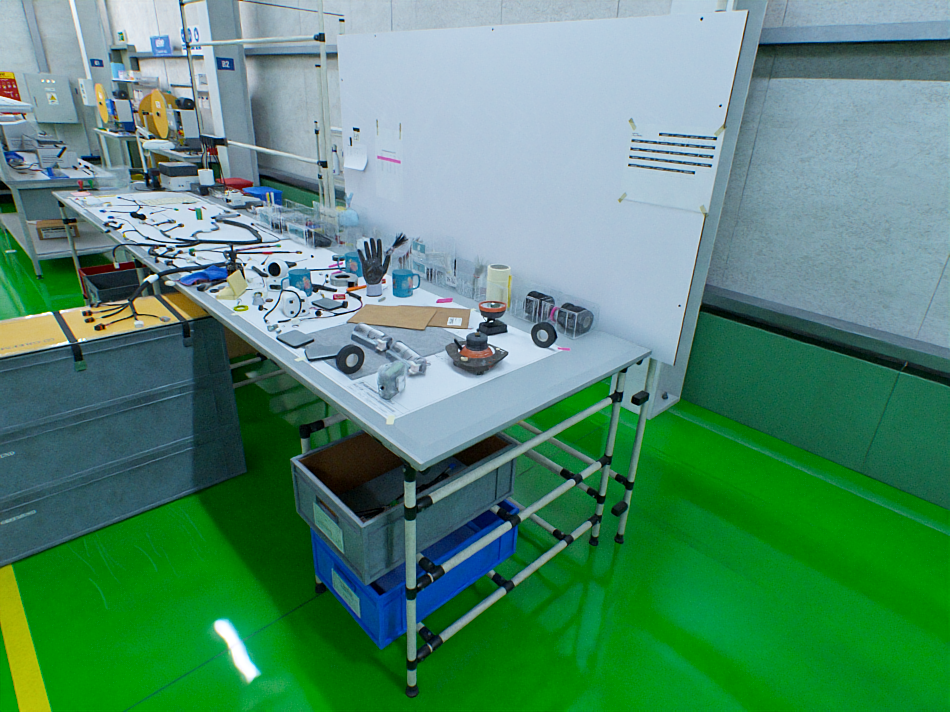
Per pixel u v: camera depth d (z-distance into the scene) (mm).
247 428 3027
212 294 2263
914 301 2678
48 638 1847
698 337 3396
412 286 2357
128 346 2140
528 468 2829
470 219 2504
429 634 1751
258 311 2120
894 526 2570
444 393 1613
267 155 7135
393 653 1860
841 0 2582
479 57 2224
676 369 3498
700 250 3188
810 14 2680
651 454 2999
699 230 1764
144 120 7601
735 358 3263
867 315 2833
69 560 2146
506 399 1601
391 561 1594
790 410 3114
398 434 1409
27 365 1937
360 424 1470
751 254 3163
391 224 2948
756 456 3033
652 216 1867
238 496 2526
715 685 1816
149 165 8124
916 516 2643
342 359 1645
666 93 1727
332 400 1556
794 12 2723
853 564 2339
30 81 10315
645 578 2210
